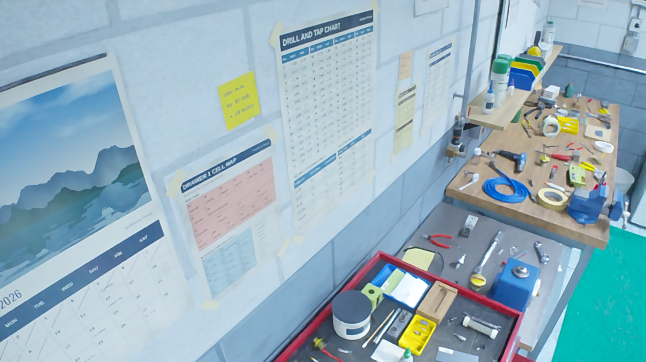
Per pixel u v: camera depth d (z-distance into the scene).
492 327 0.944
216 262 0.667
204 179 0.588
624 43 2.540
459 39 1.304
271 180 0.720
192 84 0.518
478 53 1.543
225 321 0.742
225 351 0.771
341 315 0.917
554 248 1.400
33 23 0.335
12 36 0.323
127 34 0.422
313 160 0.810
